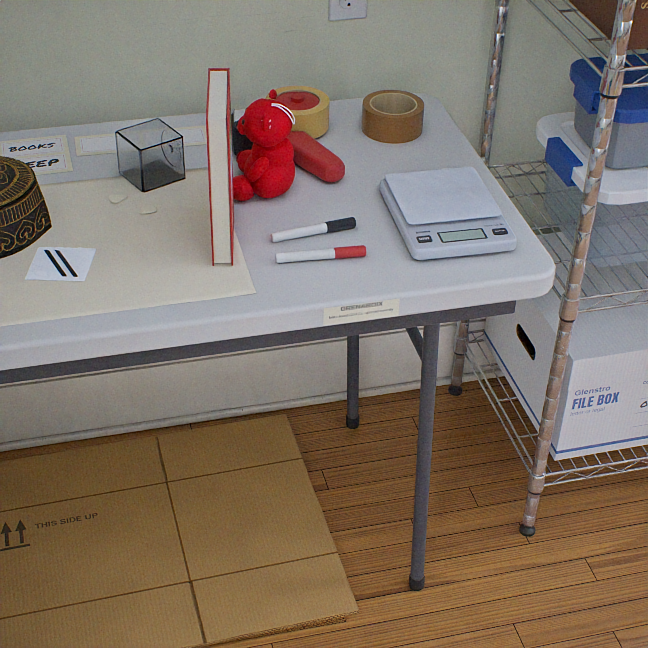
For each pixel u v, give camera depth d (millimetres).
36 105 2007
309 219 1780
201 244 1718
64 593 2098
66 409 2406
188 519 2246
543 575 2189
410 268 1682
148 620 2055
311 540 2211
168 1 1954
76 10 1924
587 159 1945
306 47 2066
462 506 2324
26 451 2420
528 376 2273
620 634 2085
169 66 2024
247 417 2518
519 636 2077
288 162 1799
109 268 1665
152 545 2192
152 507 2269
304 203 1816
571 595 2152
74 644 2012
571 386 2085
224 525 2236
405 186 1799
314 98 1989
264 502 2286
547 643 2066
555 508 2325
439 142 1981
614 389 2126
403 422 2516
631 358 2080
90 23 1943
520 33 2155
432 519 2295
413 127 1969
